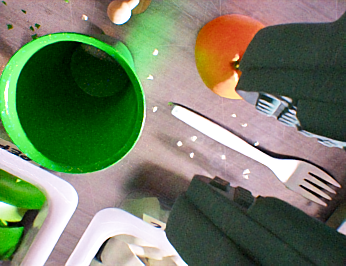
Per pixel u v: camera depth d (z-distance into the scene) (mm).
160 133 391
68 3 357
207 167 400
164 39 364
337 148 389
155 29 361
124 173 405
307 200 407
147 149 396
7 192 361
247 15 355
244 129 386
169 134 391
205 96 378
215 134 382
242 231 50
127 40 365
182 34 362
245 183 403
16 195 362
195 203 64
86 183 409
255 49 65
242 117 383
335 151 390
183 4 354
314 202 407
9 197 364
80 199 415
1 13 362
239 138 384
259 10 353
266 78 60
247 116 382
